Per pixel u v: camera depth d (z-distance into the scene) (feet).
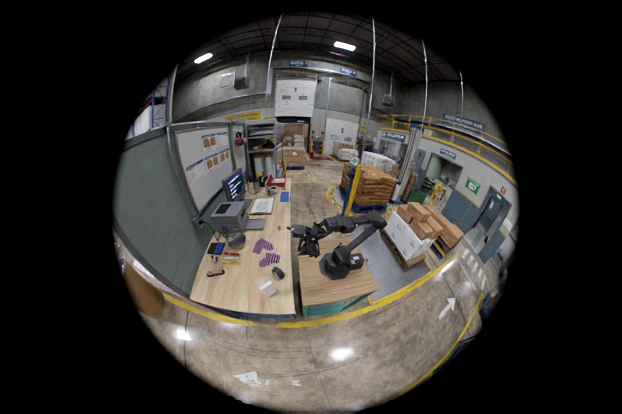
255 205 3.939
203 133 1.851
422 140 12.037
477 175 4.968
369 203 9.214
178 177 1.352
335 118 23.933
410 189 10.452
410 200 10.172
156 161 0.742
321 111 22.514
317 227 1.532
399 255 5.963
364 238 2.071
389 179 8.063
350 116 23.827
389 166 13.565
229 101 16.175
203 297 1.356
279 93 18.067
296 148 15.085
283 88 17.427
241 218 2.801
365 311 3.677
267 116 21.223
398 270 5.203
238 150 4.216
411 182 10.237
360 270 2.382
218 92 13.480
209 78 9.559
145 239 0.586
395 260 5.744
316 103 21.113
